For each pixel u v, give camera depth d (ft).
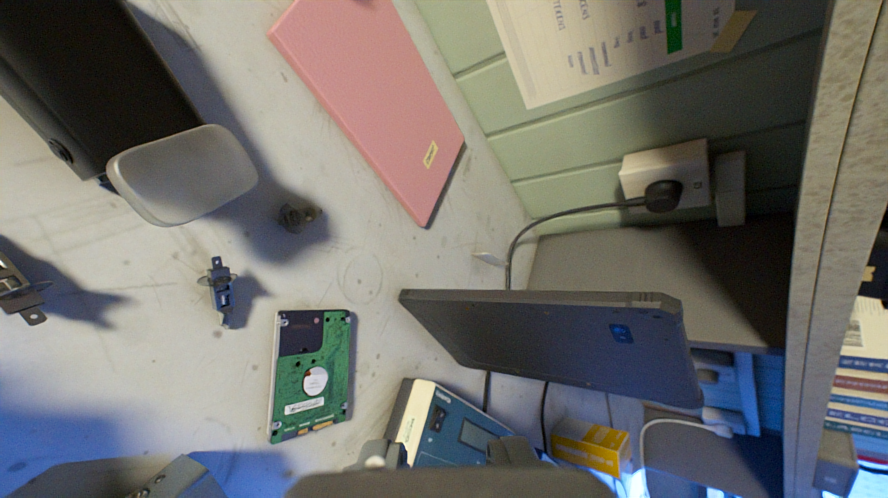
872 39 0.637
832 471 2.503
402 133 1.346
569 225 2.250
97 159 0.655
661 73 1.425
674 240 1.918
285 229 1.028
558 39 1.418
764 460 3.967
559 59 1.473
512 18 1.407
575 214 2.161
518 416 2.110
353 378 1.205
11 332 0.676
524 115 1.716
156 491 0.762
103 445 0.758
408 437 1.219
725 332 1.617
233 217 0.927
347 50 1.163
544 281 2.178
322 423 1.081
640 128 1.616
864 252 0.957
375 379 1.278
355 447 1.212
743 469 4.002
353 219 1.209
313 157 1.100
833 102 0.711
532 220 2.318
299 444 1.060
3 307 0.633
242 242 0.941
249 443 0.957
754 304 1.621
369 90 1.228
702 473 4.122
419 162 1.417
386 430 1.284
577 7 1.325
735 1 1.223
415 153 1.399
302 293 1.065
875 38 0.634
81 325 0.732
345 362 1.143
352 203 1.207
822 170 0.814
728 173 1.604
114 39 0.671
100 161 0.657
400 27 1.345
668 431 4.417
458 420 1.375
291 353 1.004
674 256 1.877
